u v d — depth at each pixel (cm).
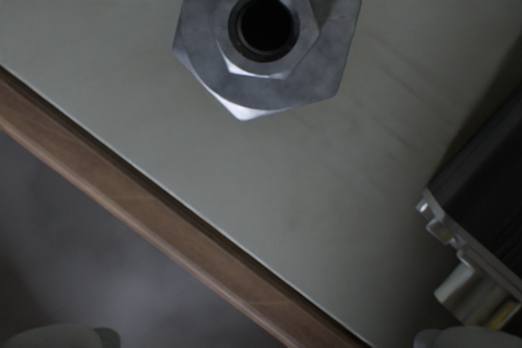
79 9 30.9
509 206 27.0
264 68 26.6
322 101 30.9
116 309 39.6
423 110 30.9
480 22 30.6
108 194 31.3
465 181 27.3
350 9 27.6
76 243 39.4
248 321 39.5
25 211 39.3
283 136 31.0
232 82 27.9
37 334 15.3
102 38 30.9
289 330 31.5
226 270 31.4
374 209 31.1
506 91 30.7
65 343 14.9
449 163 30.6
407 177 31.0
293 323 31.5
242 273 31.4
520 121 27.1
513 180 26.9
